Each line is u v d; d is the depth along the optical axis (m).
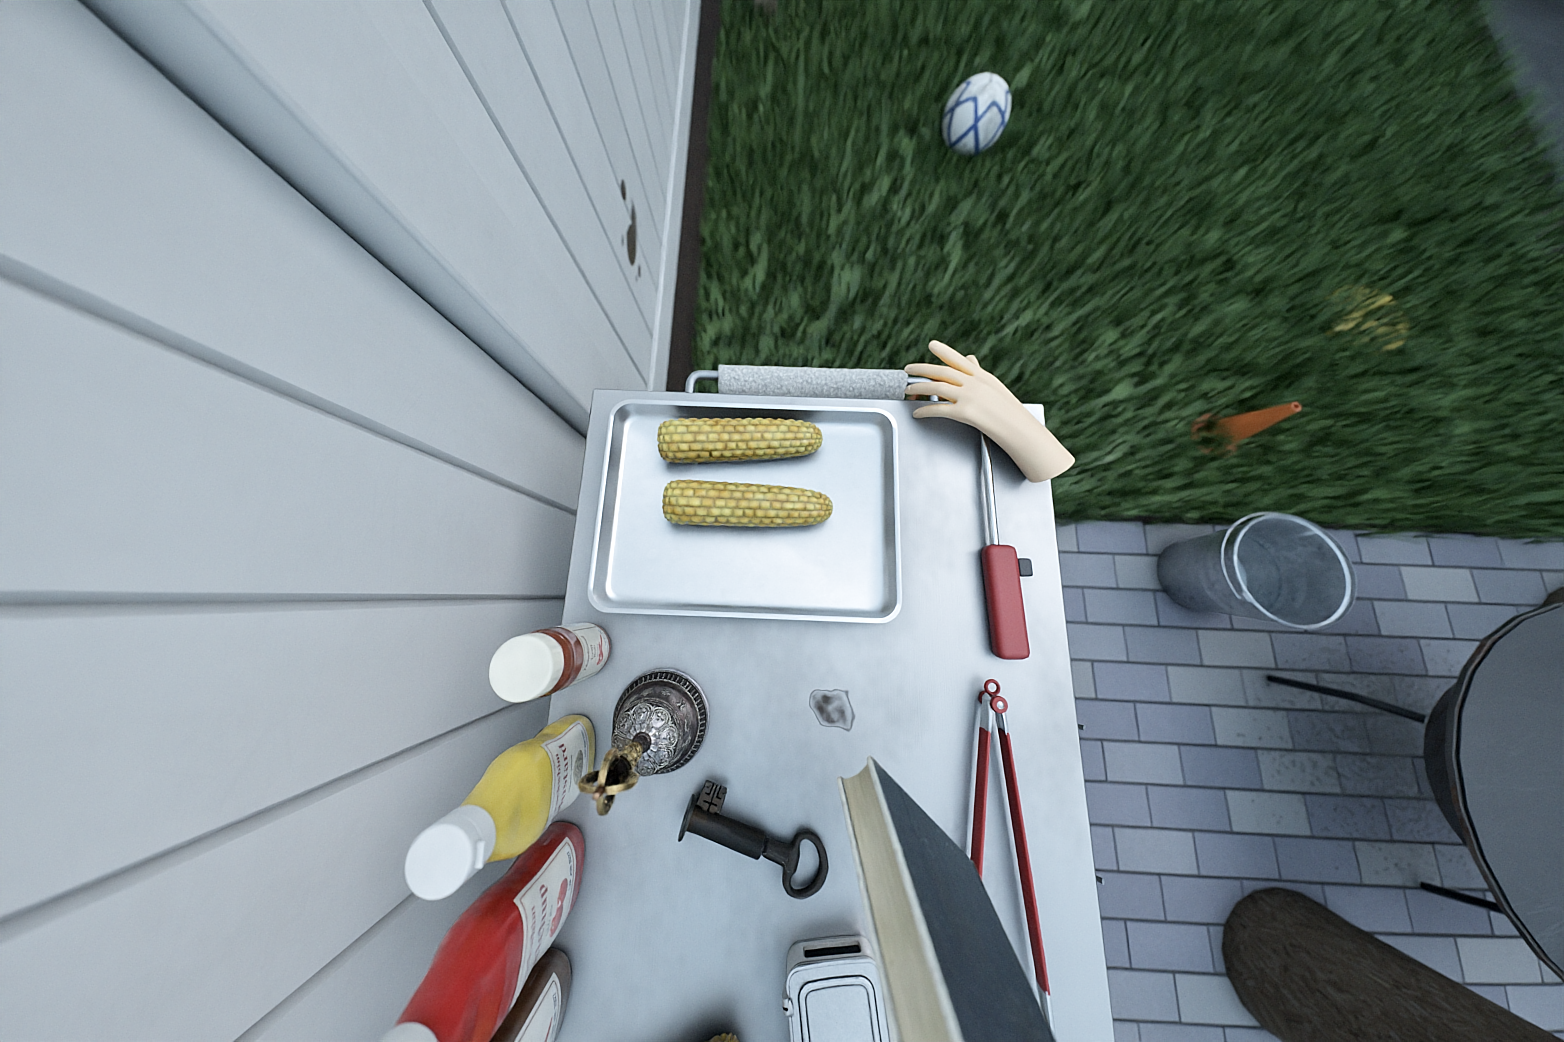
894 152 1.591
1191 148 1.551
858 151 1.671
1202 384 1.413
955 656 0.466
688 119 1.613
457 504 0.513
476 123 0.527
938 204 1.544
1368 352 1.422
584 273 0.825
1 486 0.213
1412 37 1.698
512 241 0.516
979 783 0.426
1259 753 1.232
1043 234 1.522
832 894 0.420
